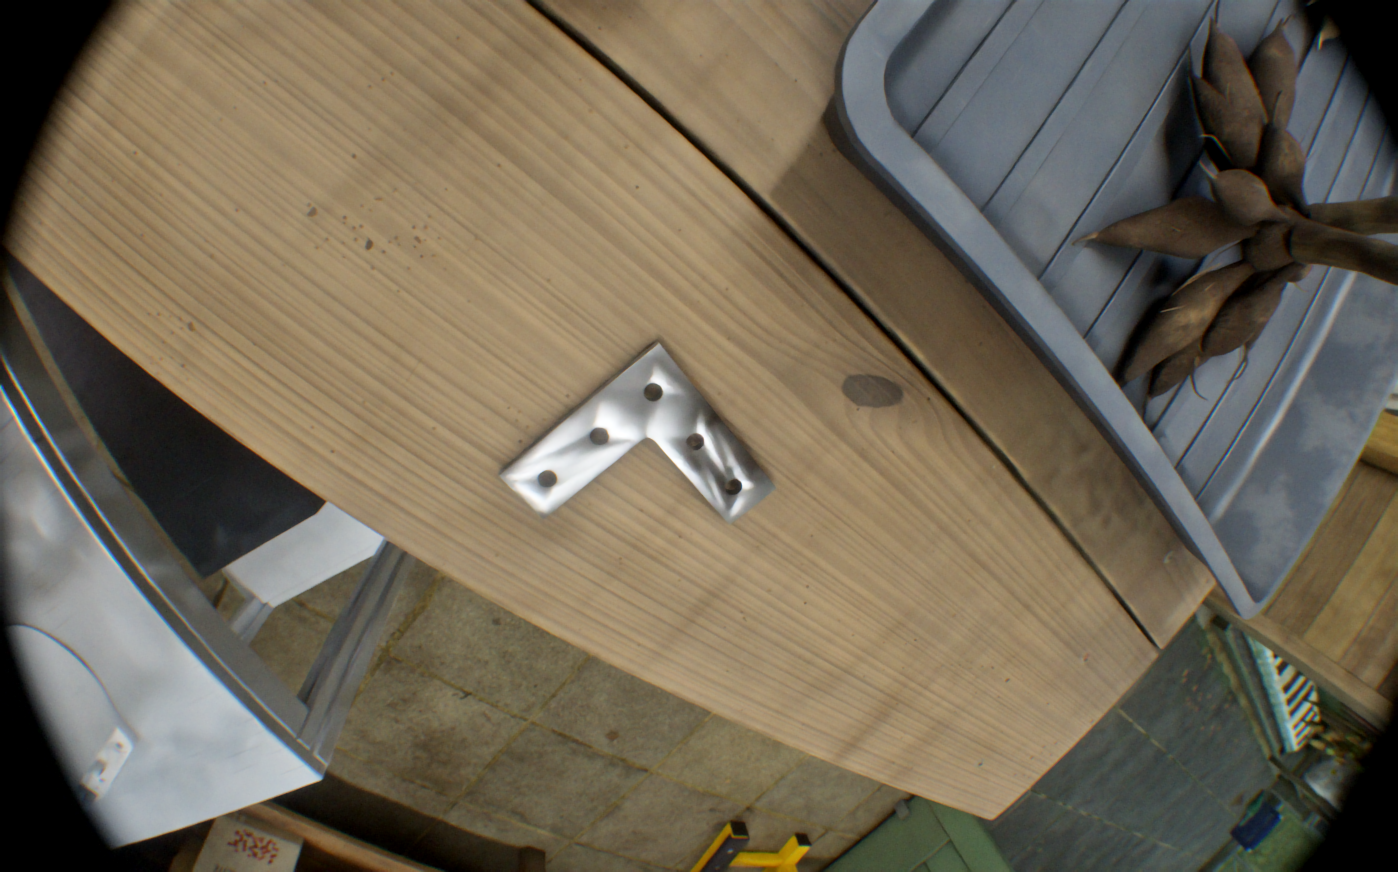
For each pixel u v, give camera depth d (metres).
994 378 0.190
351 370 0.142
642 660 0.194
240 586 0.783
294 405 0.141
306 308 0.134
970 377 0.187
